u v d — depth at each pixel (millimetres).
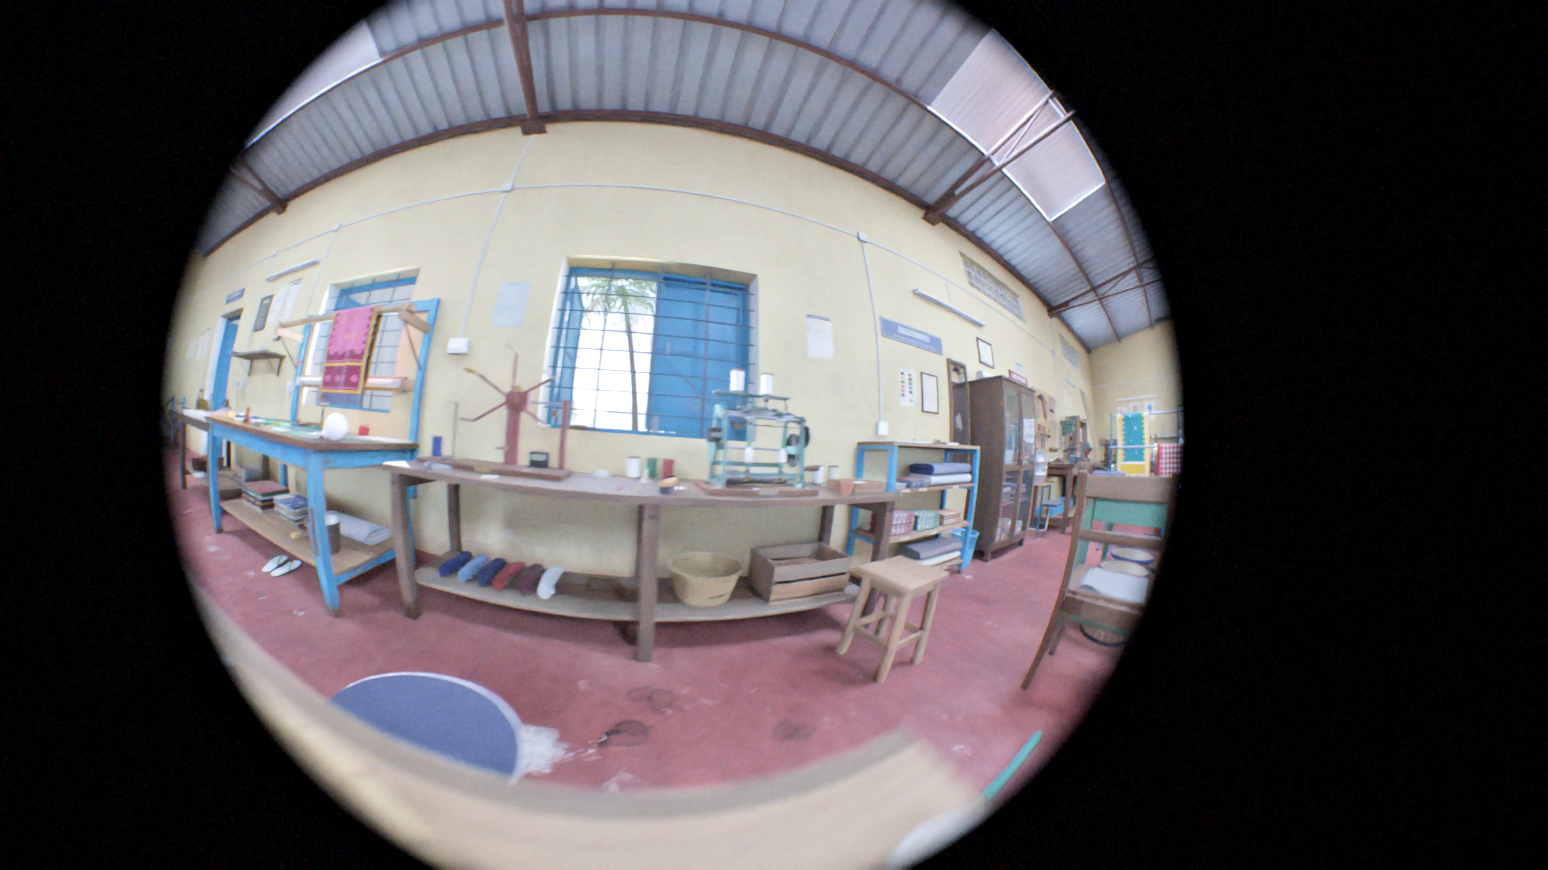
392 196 1606
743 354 2068
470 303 1680
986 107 824
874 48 835
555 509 1683
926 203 2124
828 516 1768
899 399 1999
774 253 1938
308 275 1453
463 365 1658
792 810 82
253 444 665
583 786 424
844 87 1272
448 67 978
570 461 1710
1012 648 642
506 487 1058
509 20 673
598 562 1693
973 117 986
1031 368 2417
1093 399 3060
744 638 1300
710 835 70
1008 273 2492
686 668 1061
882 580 967
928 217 2157
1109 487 331
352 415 1518
